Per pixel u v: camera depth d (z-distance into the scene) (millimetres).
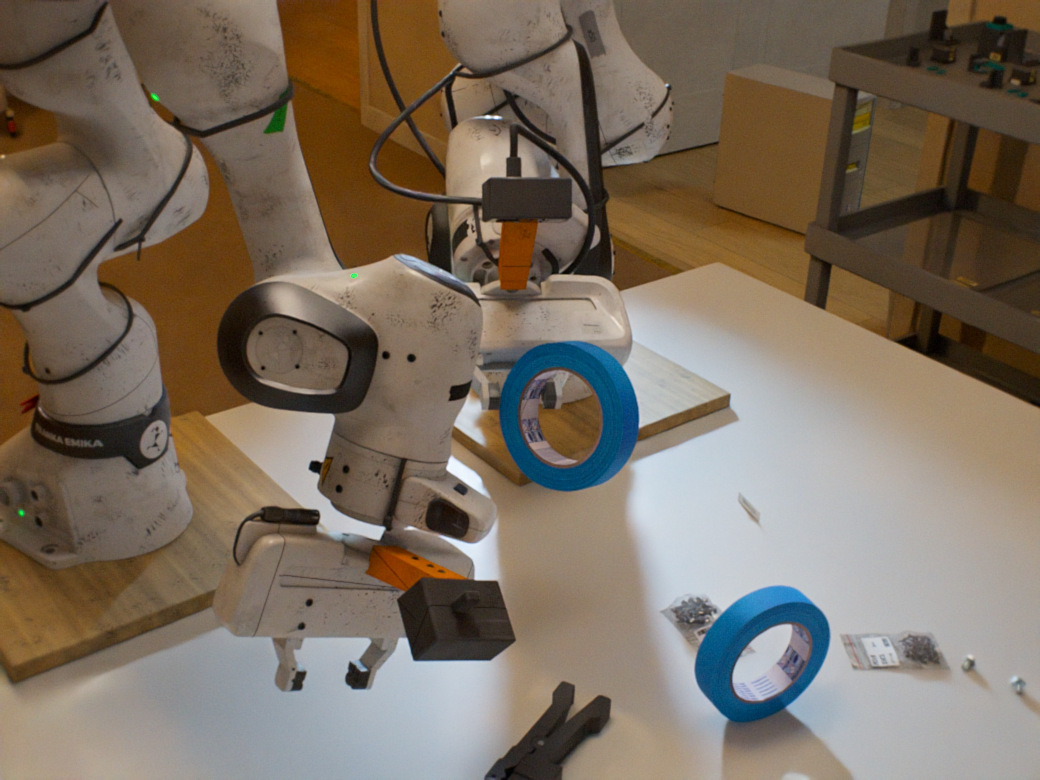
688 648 1225
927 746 1124
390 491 940
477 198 1177
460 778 1074
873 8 5122
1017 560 1365
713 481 1479
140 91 1153
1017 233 2716
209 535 1328
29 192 1106
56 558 1271
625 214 4207
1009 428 1605
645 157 1460
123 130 1137
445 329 929
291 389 917
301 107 5100
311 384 918
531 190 1048
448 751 1100
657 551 1358
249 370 918
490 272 1191
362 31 4756
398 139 4746
